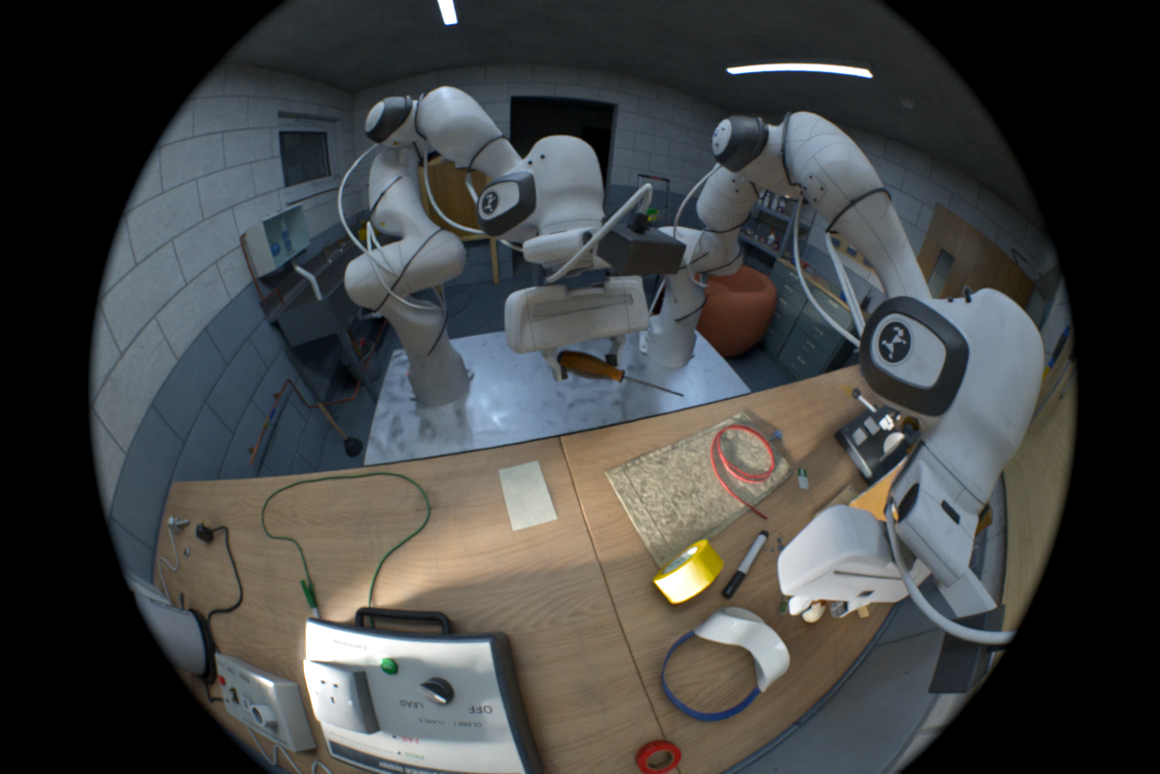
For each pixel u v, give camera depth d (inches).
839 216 6.99
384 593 10.77
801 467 18.79
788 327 79.37
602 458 18.96
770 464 18.84
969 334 2.15
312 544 11.27
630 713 7.67
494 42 33.37
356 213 68.60
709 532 15.20
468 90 55.26
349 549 11.98
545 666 9.59
